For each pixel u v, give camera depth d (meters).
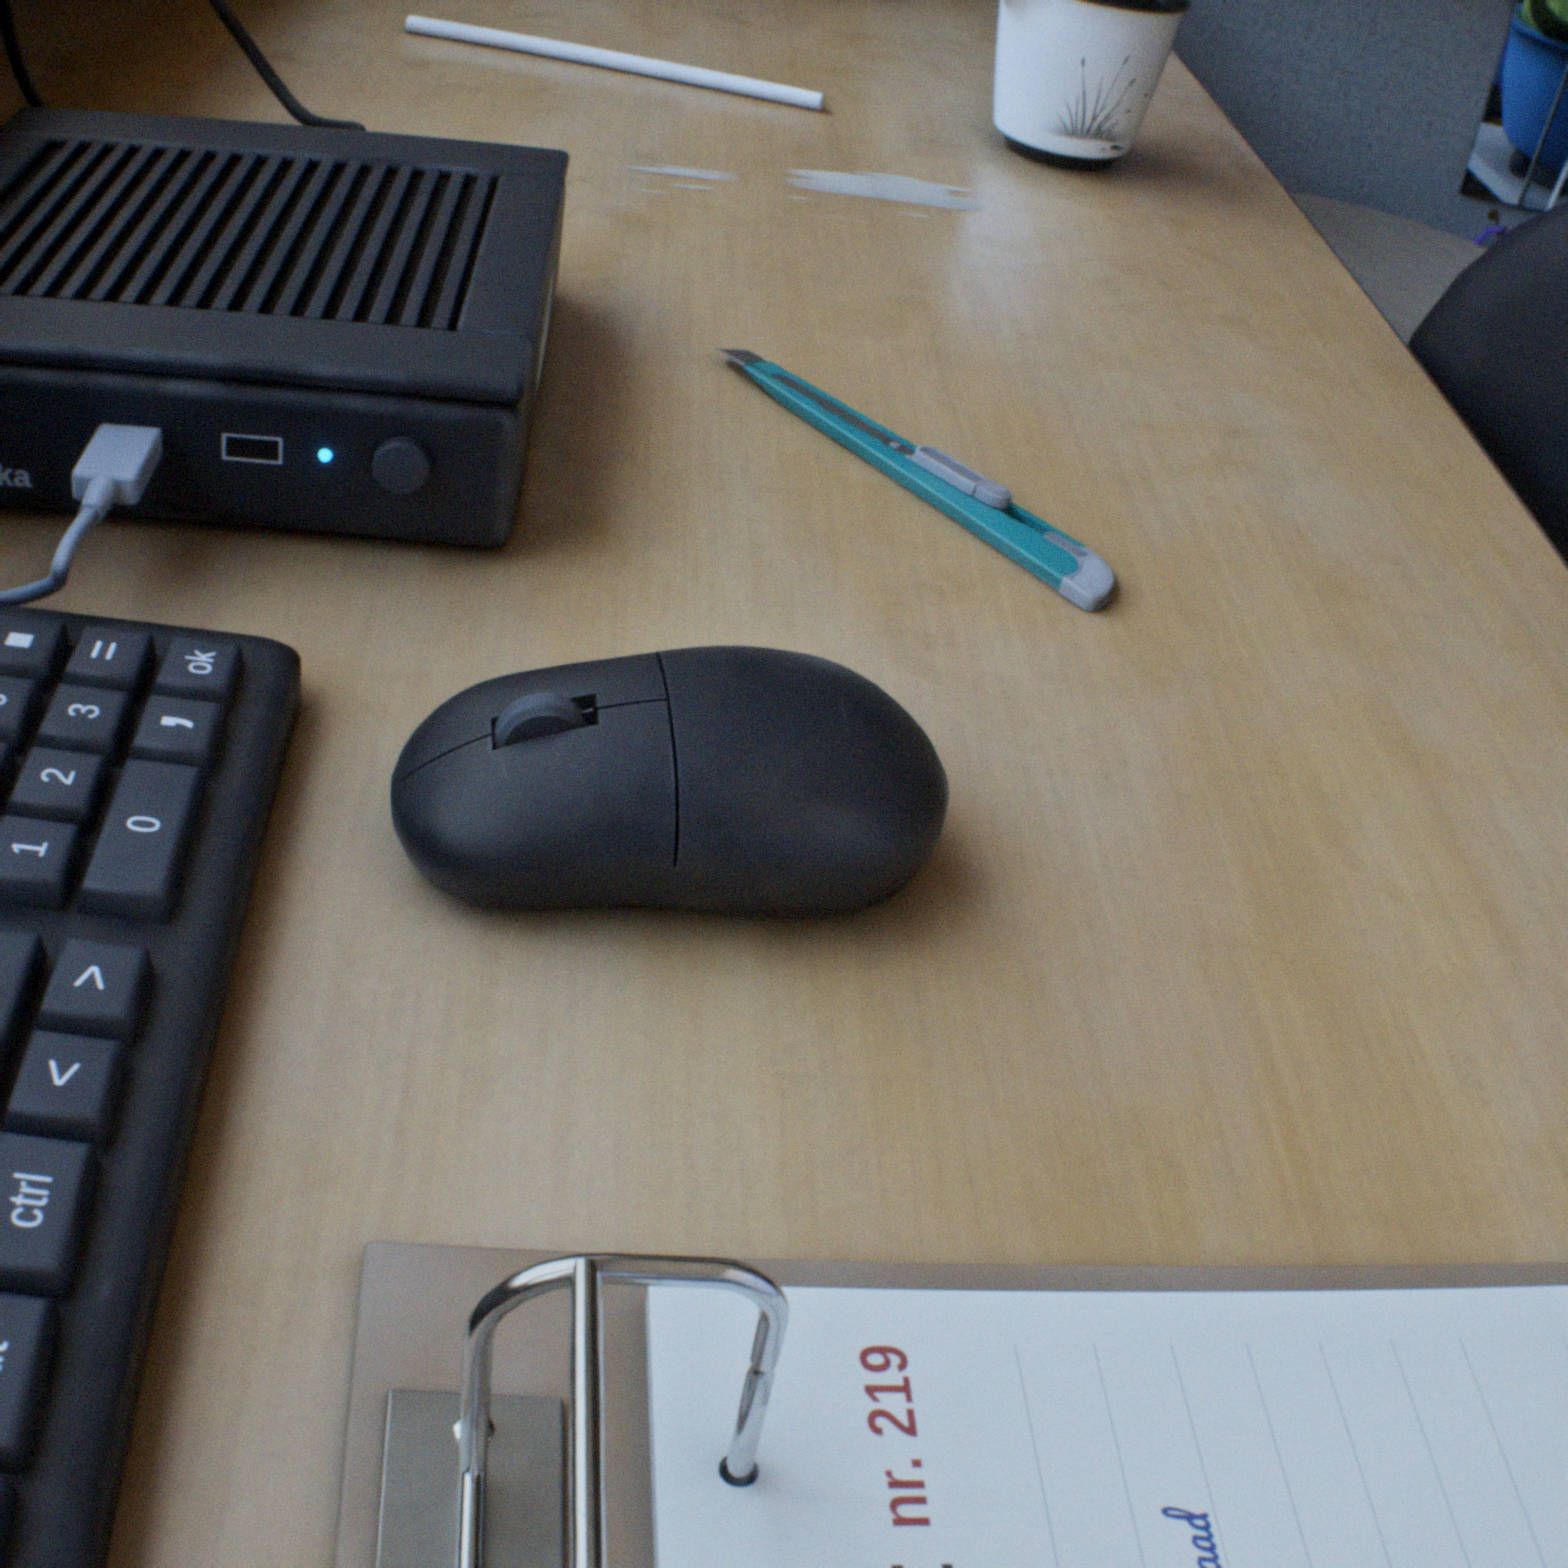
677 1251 0.306
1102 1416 0.280
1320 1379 0.291
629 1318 0.289
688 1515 0.256
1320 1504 0.271
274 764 0.374
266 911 0.355
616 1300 0.291
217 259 0.477
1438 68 1.496
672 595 0.469
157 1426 0.262
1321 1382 0.290
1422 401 0.656
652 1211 0.312
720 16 0.935
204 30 0.807
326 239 0.500
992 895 0.393
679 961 0.363
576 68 0.823
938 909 0.387
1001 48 0.788
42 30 0.785
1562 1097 0.368
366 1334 0.278
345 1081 0.324
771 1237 0.312
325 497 0.453
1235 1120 0.350
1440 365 0.689
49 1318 0.254
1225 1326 0.297
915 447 0.546
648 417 0.546
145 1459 0.258
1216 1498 0.270
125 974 0.308
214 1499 0.255
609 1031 0.345
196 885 0.338
